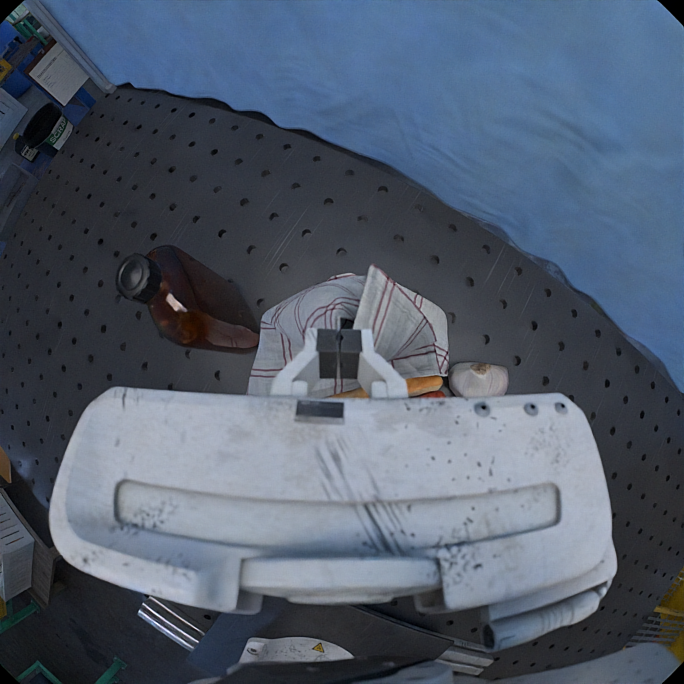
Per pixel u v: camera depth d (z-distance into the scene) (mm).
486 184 320
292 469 95
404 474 95
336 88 298
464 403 114
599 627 330
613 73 114
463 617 357
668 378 1108
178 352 406
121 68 388
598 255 301
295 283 404
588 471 91
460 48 176
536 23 114
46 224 443
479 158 284
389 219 404
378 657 77
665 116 106
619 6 65
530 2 101
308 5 188
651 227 206
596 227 266
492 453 99
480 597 67
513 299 388
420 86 242
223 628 329
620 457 361
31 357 424
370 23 191
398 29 188
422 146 327
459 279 393
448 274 395
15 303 436
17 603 1199
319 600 71
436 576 70
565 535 76
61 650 1152
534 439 102
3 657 1150
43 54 569
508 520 85
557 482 90
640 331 338
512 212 347
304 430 105
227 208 417
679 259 201
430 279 395
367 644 318
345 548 81
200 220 418
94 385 411
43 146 957
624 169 174
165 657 1133
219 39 275
